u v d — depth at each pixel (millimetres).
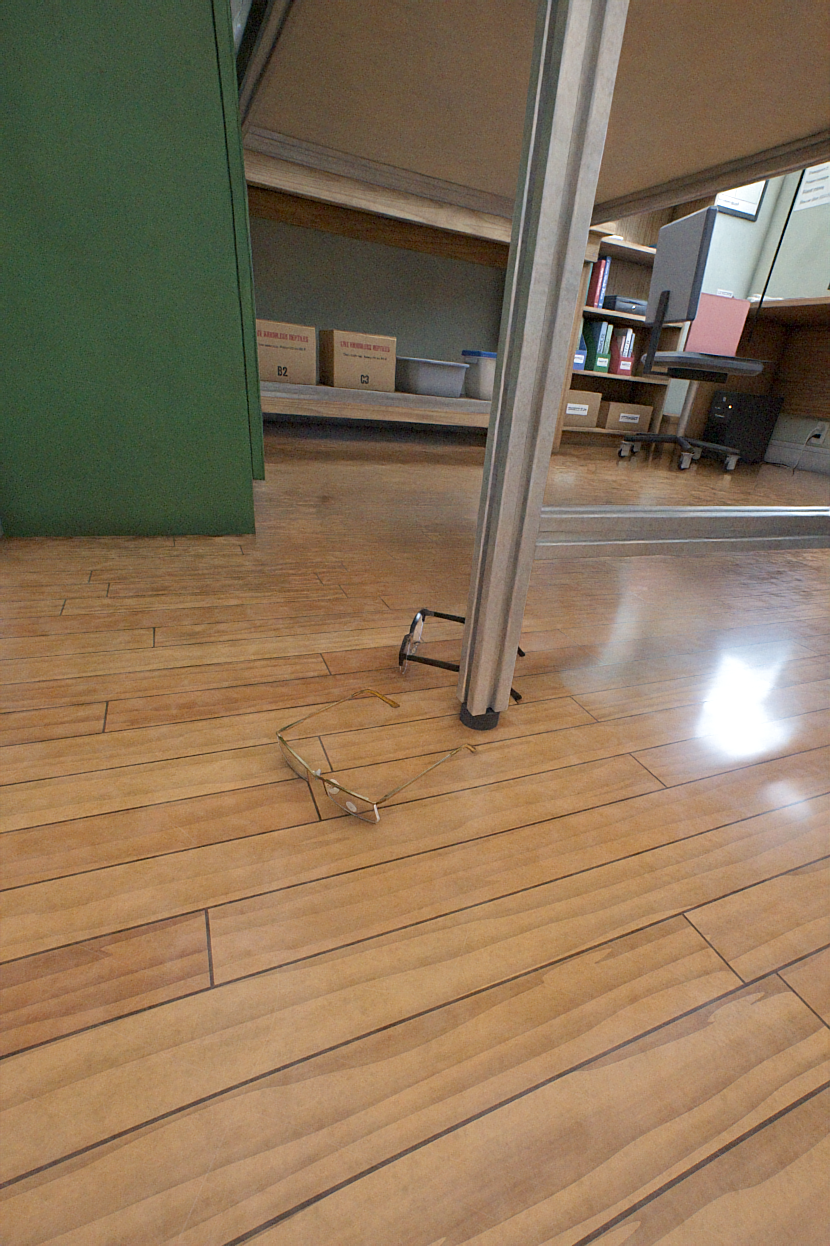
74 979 321
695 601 1014
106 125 780
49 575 822
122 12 744
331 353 2265
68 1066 284
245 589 850
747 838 479
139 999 315
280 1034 305
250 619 760
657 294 2660
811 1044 330
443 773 516
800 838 486
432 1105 283
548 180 368
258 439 1028
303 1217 244
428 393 2484
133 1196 246
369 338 2265
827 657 847
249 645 695
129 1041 296
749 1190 268
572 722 614
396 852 427
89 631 685
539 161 372
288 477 1611
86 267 832
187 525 1046
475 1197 255
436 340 2929
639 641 828
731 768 568
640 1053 315
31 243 801
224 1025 307
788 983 363
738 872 443
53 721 524
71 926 349
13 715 526
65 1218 239
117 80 767
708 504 1938
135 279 858
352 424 2944
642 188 1622
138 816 432
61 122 764
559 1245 244
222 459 1018
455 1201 253
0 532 940
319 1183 254
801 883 440
